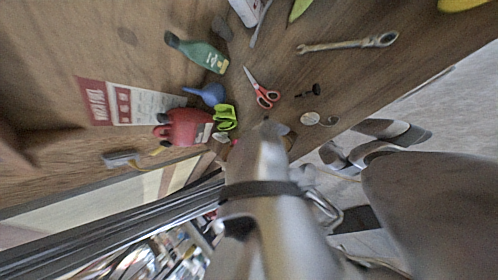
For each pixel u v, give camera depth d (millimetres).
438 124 674
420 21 177
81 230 484
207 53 302
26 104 234
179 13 270
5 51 182
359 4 203
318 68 259
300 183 95
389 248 780
